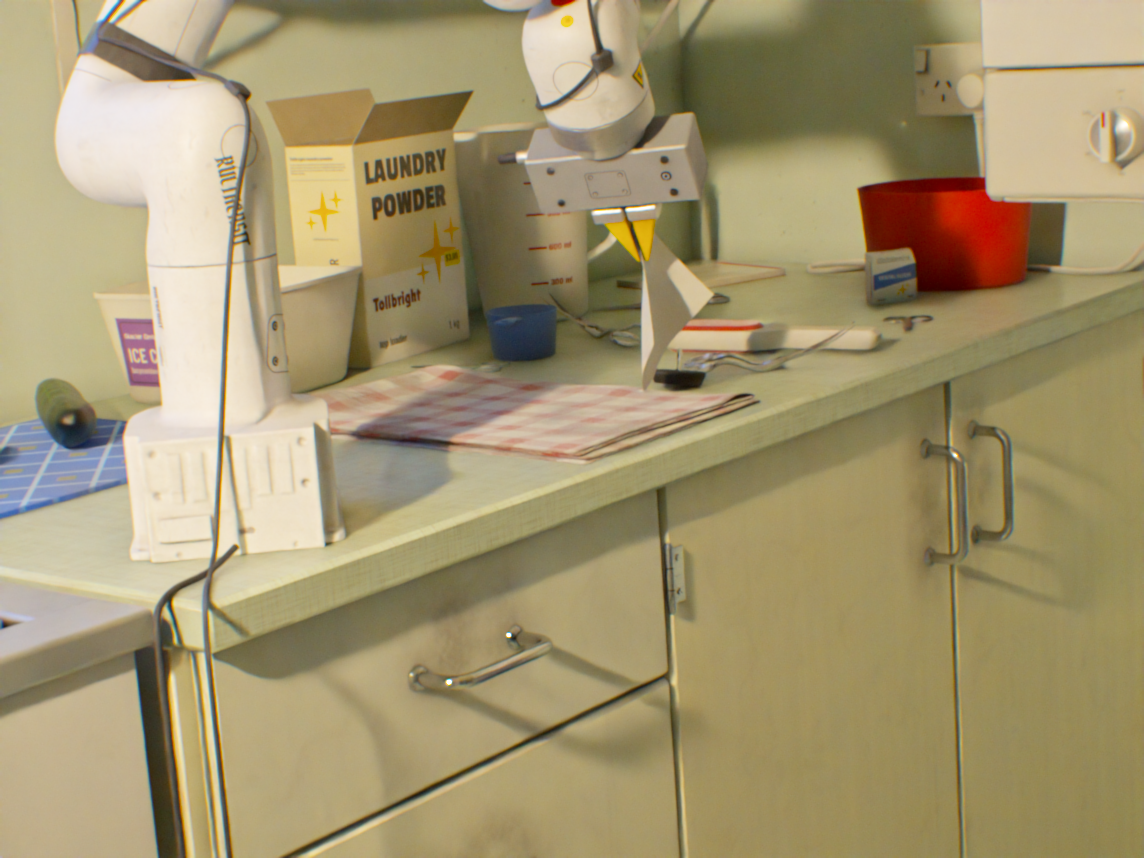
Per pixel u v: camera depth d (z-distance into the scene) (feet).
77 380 6.201
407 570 4.458
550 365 6.302
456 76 7.340
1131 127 5.453
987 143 5.779
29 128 6.006
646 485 5.073
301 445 4.354
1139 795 7.516
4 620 4.074
